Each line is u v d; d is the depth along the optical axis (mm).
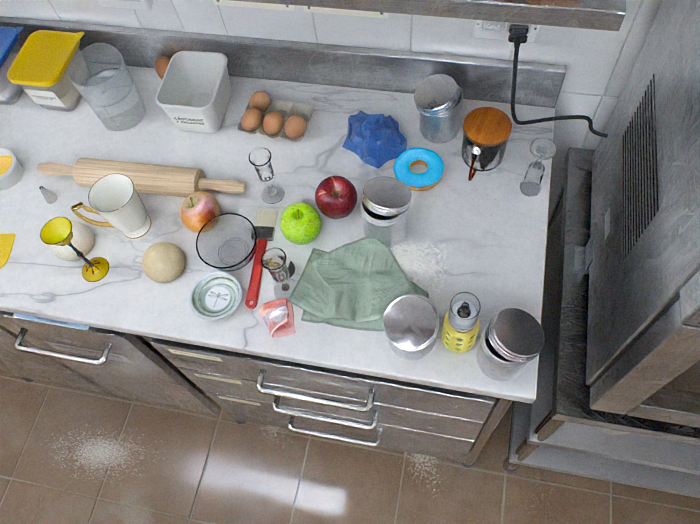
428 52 1231
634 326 874
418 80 1274
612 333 981
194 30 1307
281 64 1313
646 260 863
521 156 1212
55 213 1233
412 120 1275
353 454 1842
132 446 1902
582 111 1291
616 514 1711
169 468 1862
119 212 1088
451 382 1012
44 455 1909
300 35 1260
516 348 909
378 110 1294
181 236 1185
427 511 1752
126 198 1172
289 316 1080
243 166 1252
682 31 847
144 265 1115
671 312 750
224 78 1268
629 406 1013
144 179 1189
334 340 1062
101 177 1202
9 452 1922
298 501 1791
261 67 1334
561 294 1223
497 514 1734
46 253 1190
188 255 1164
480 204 1167
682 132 790
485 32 1127
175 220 1203
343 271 1110
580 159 1365
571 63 1183
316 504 1783
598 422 1105
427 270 1111
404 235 1136
